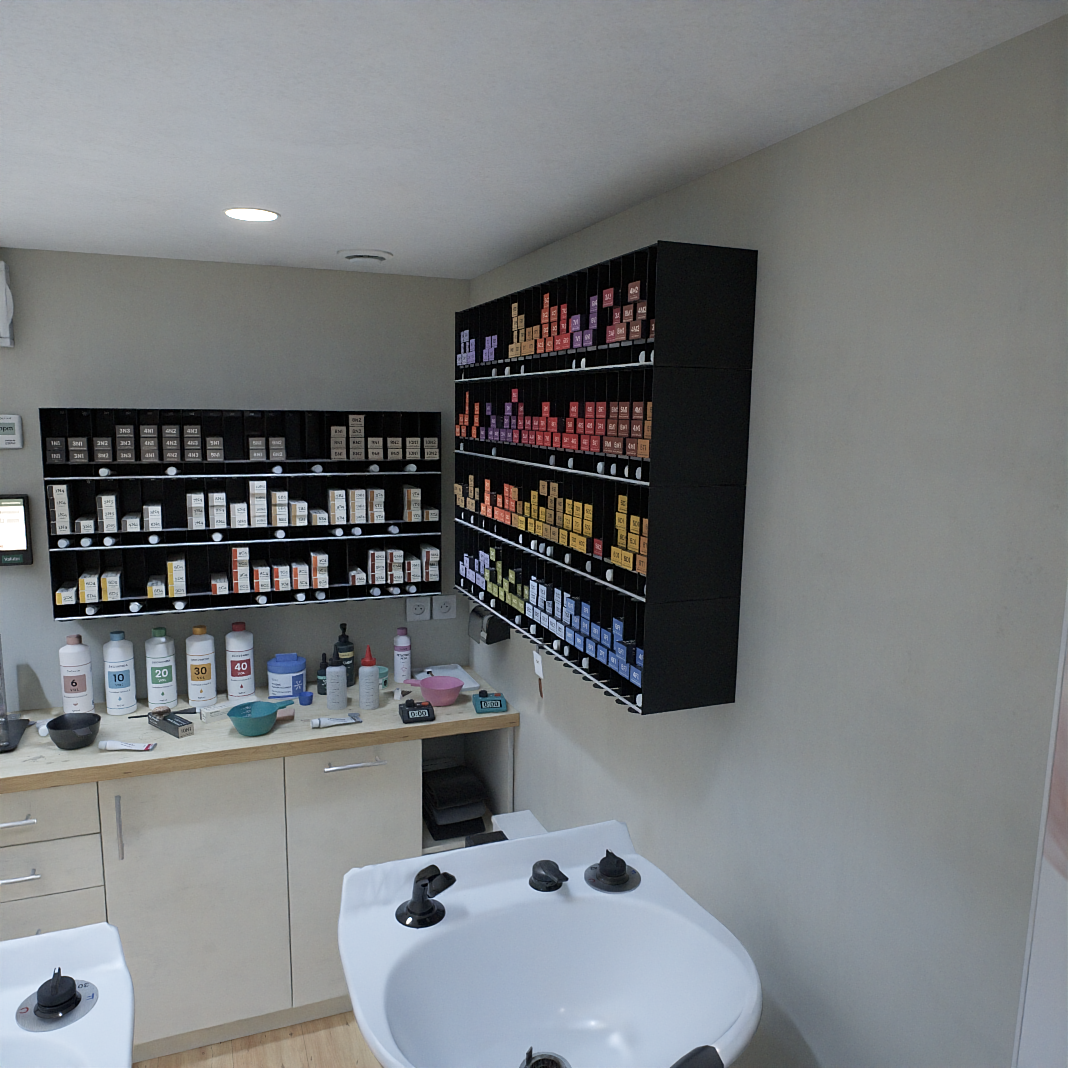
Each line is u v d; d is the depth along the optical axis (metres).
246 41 0.966
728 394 1.374
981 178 0.971
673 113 1.184
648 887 1.445
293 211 1.811
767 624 1.377
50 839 2.079
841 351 1.194
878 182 1.116
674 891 1.432
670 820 1.694
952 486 1.028
